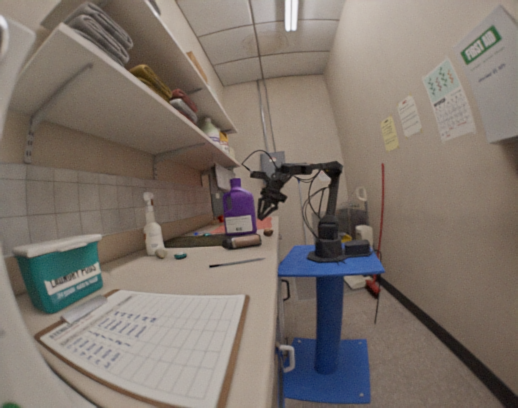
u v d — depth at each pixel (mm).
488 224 455
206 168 1577
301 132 2693
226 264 486
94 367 106
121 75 303
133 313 235
